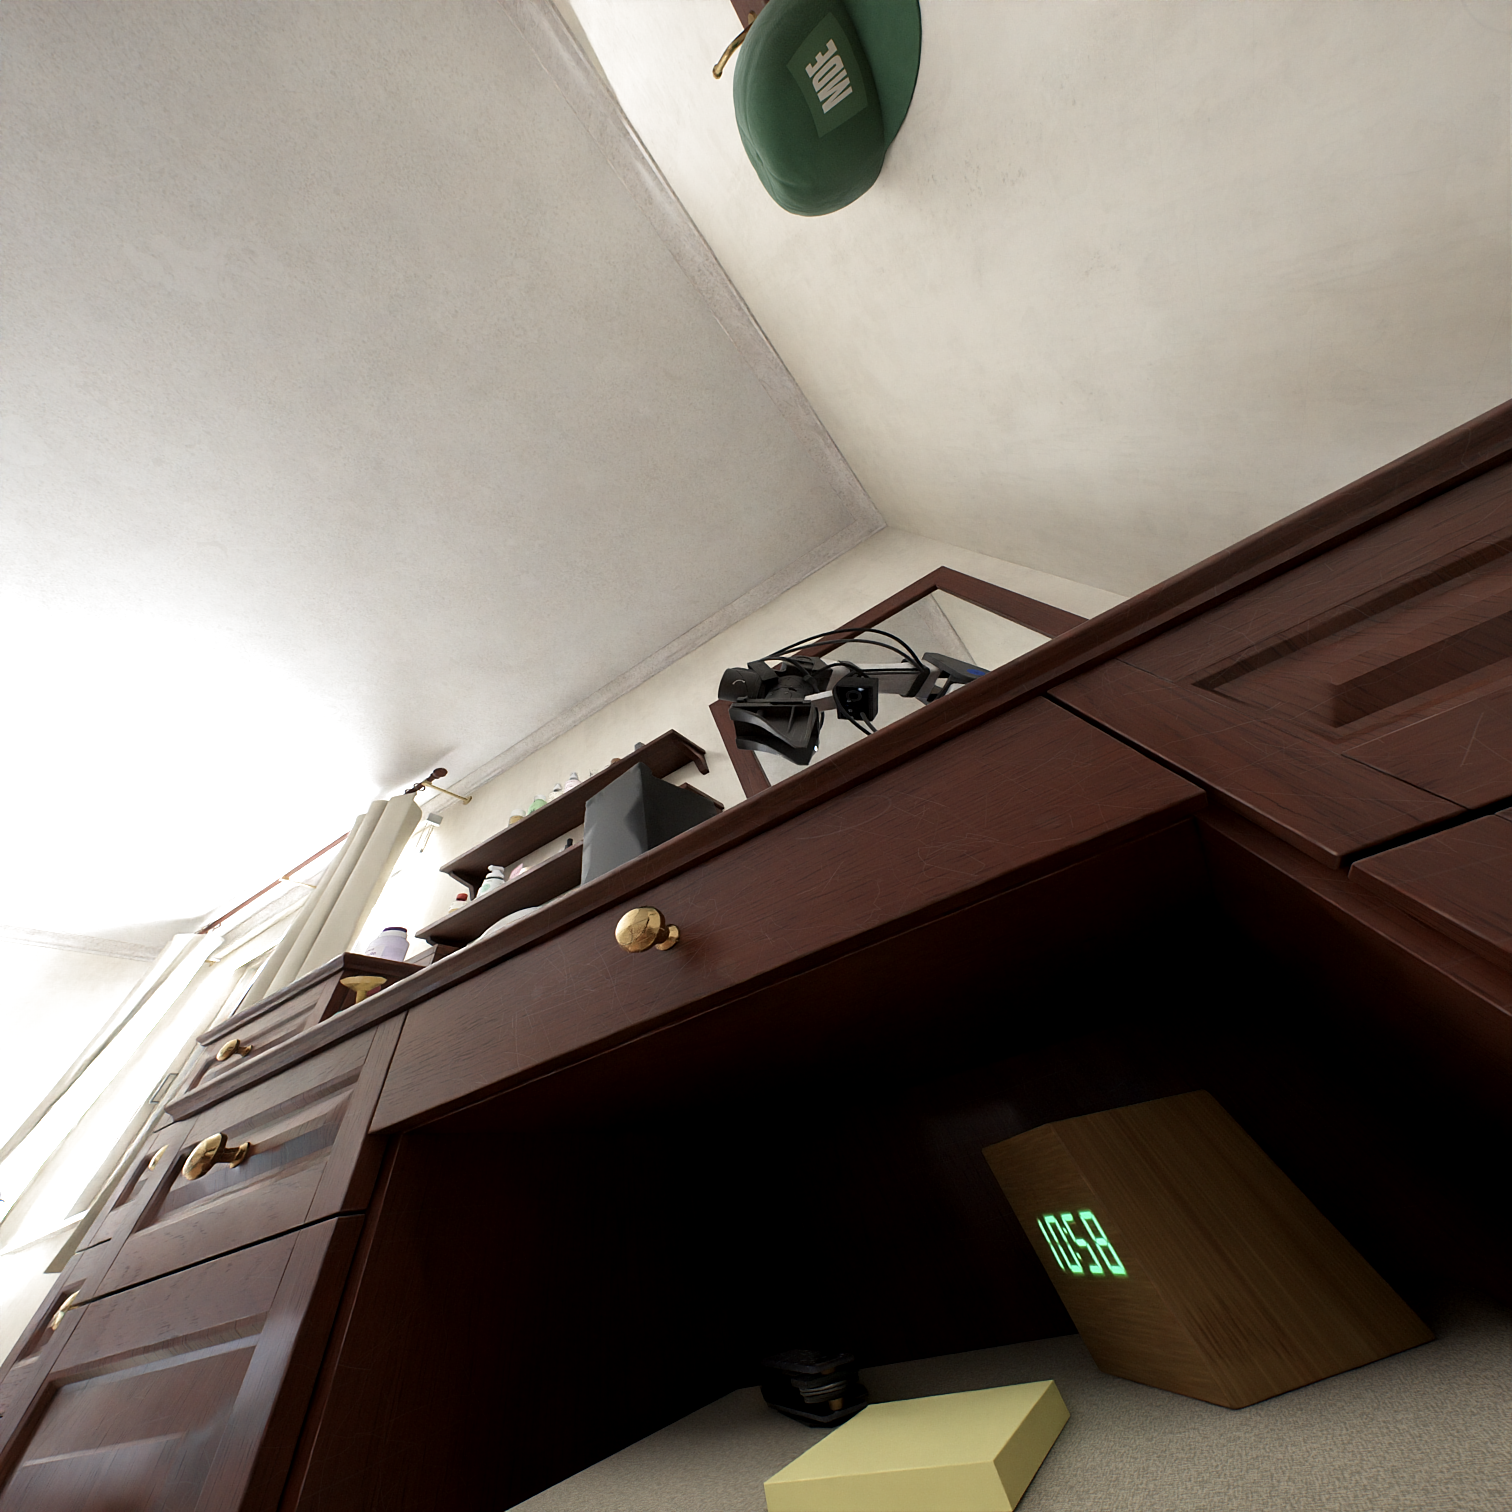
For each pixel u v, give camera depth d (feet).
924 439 3.417
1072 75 1.340
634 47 2.646
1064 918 0.916
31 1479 1.025
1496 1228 1.140
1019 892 0.800
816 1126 2.017
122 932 8.385
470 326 3.943
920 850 0.854
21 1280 4.922
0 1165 5.334
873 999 1.065
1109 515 2.553
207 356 3.816
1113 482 2.356
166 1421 0.942
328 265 3.597
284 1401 0.843
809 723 1.859
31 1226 5.635
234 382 3.942
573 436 4.566
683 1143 1.713
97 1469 0.950
